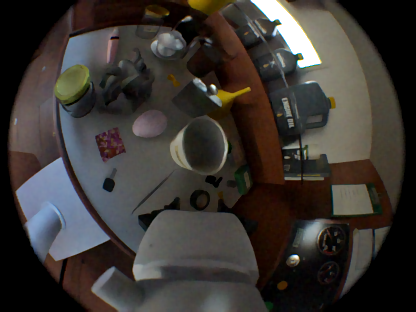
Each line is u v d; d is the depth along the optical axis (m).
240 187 0.438
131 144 0.220
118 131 0.194
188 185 0.309
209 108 0.266
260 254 0.216
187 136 0.314
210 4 0.214
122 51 0.180
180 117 0.306
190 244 0.064
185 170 0.307
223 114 0.366
